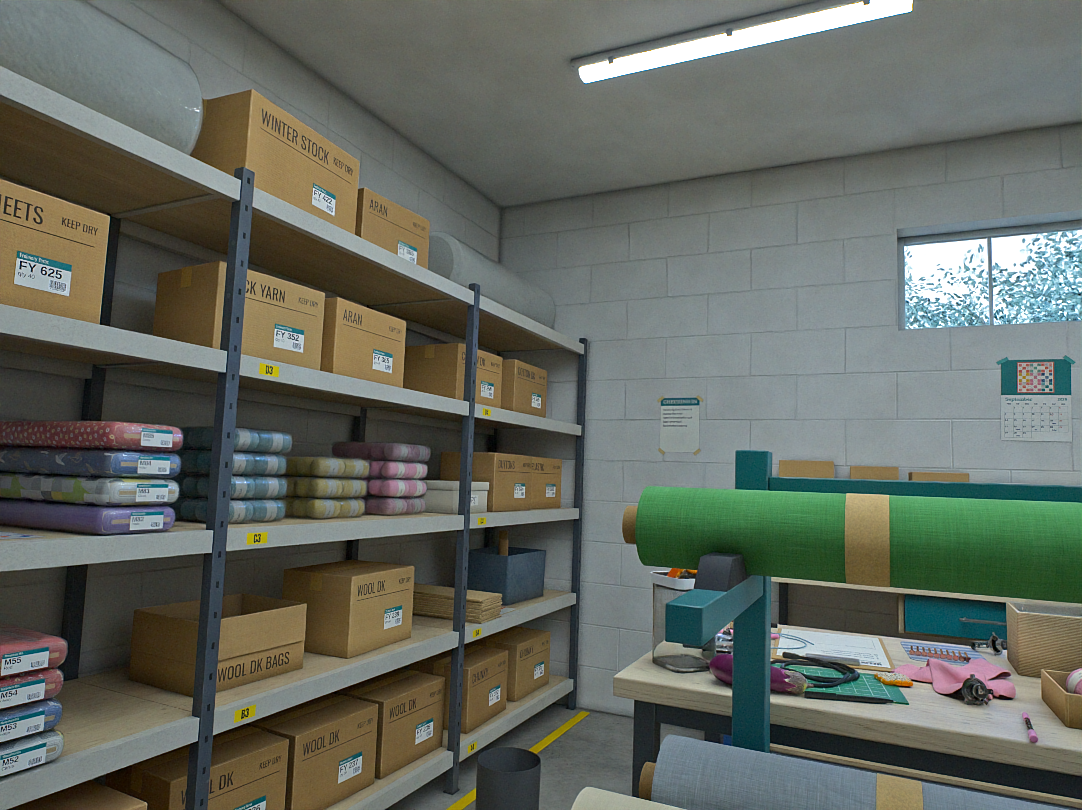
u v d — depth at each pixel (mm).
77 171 1832
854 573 884
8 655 1379
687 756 958
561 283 4194
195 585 2447
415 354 3176
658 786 940
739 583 913
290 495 2423
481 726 3086
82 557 1505
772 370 3620
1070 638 1327
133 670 2037
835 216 3560
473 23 2619
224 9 2571
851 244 3514
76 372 2046
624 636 3816
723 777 921
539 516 3498
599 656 3866
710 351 3768
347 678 2244
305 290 2218
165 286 2091
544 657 3726
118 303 2208
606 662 3845
